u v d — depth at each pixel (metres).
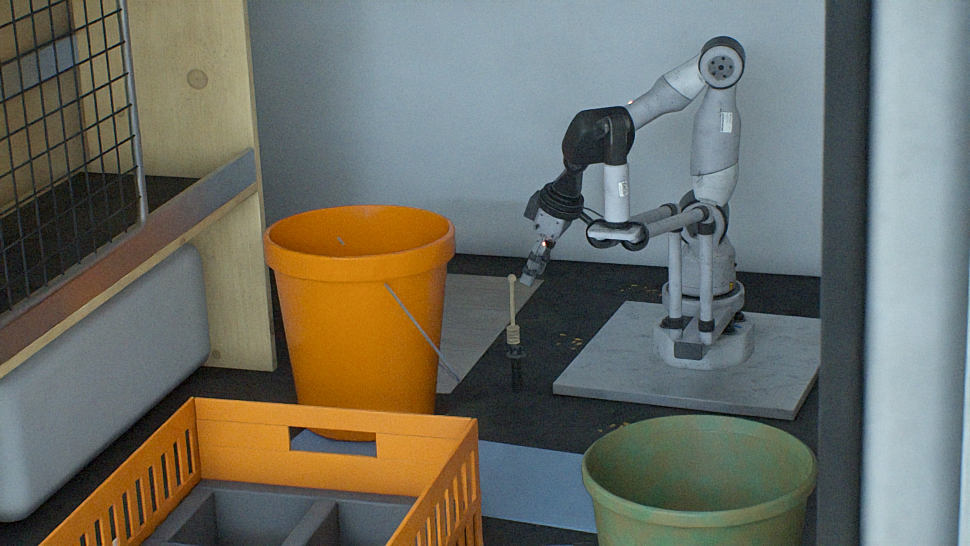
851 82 0.656
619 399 2.854
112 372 2.743
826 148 0.667
